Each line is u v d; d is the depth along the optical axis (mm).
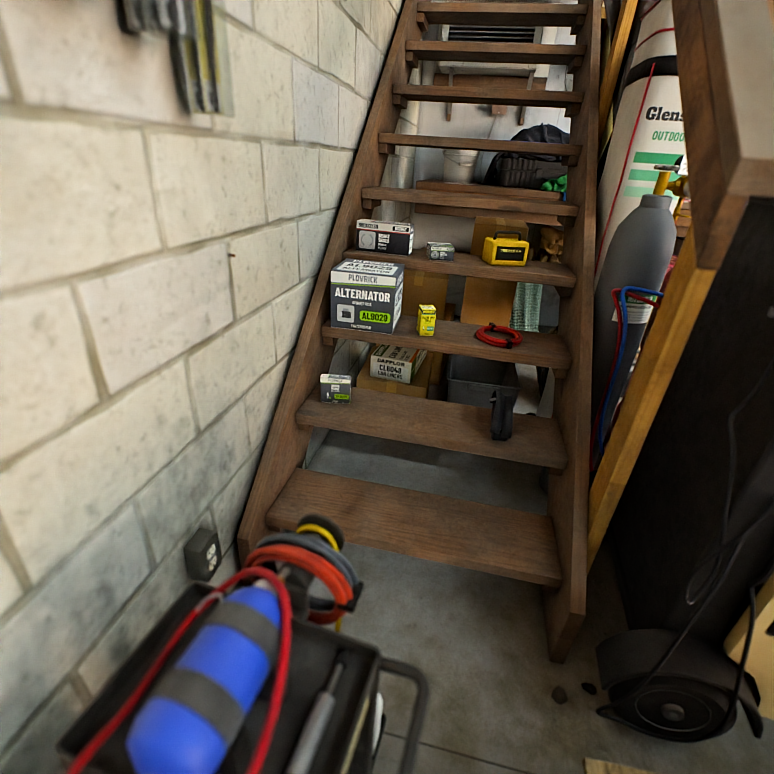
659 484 1094
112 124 626
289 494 1339
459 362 2499
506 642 1178
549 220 2645
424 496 1369
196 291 876
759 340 798
